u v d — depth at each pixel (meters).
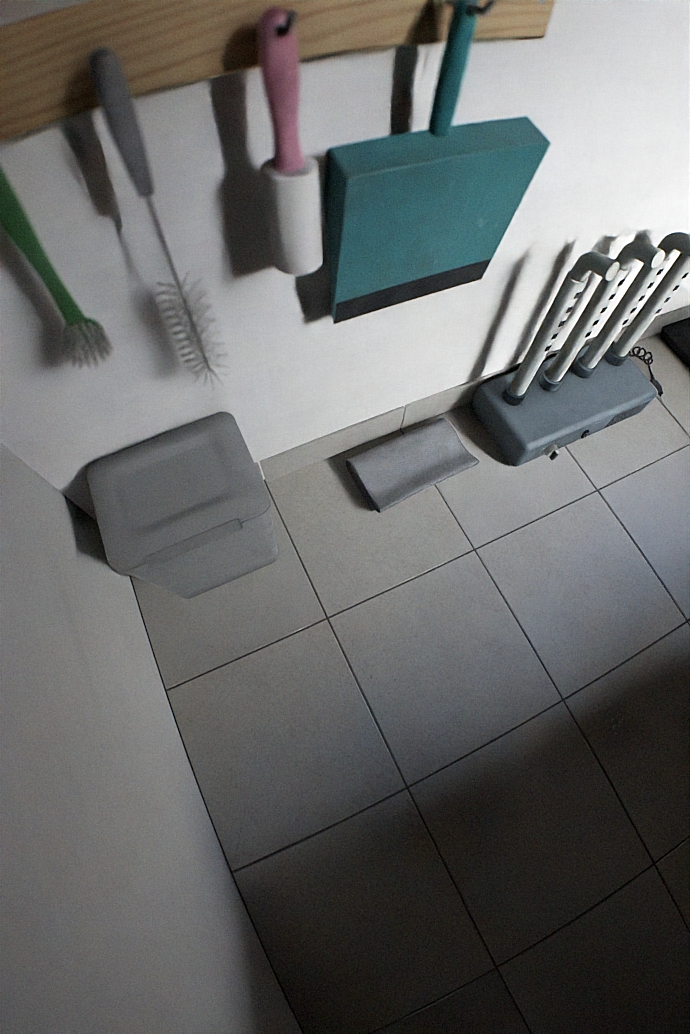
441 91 0.360
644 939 0.627
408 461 0.936
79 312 0.406
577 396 0.932
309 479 0.954
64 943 0.287
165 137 0.345
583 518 0.925
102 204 0.371
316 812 0.714
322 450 0.936
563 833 0.700
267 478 0.937
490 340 0.856
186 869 0.542
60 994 0.253
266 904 0.658
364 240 0.462
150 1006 0.331
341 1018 0.590
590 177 0.578
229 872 0.669
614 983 0.602
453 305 0.719
